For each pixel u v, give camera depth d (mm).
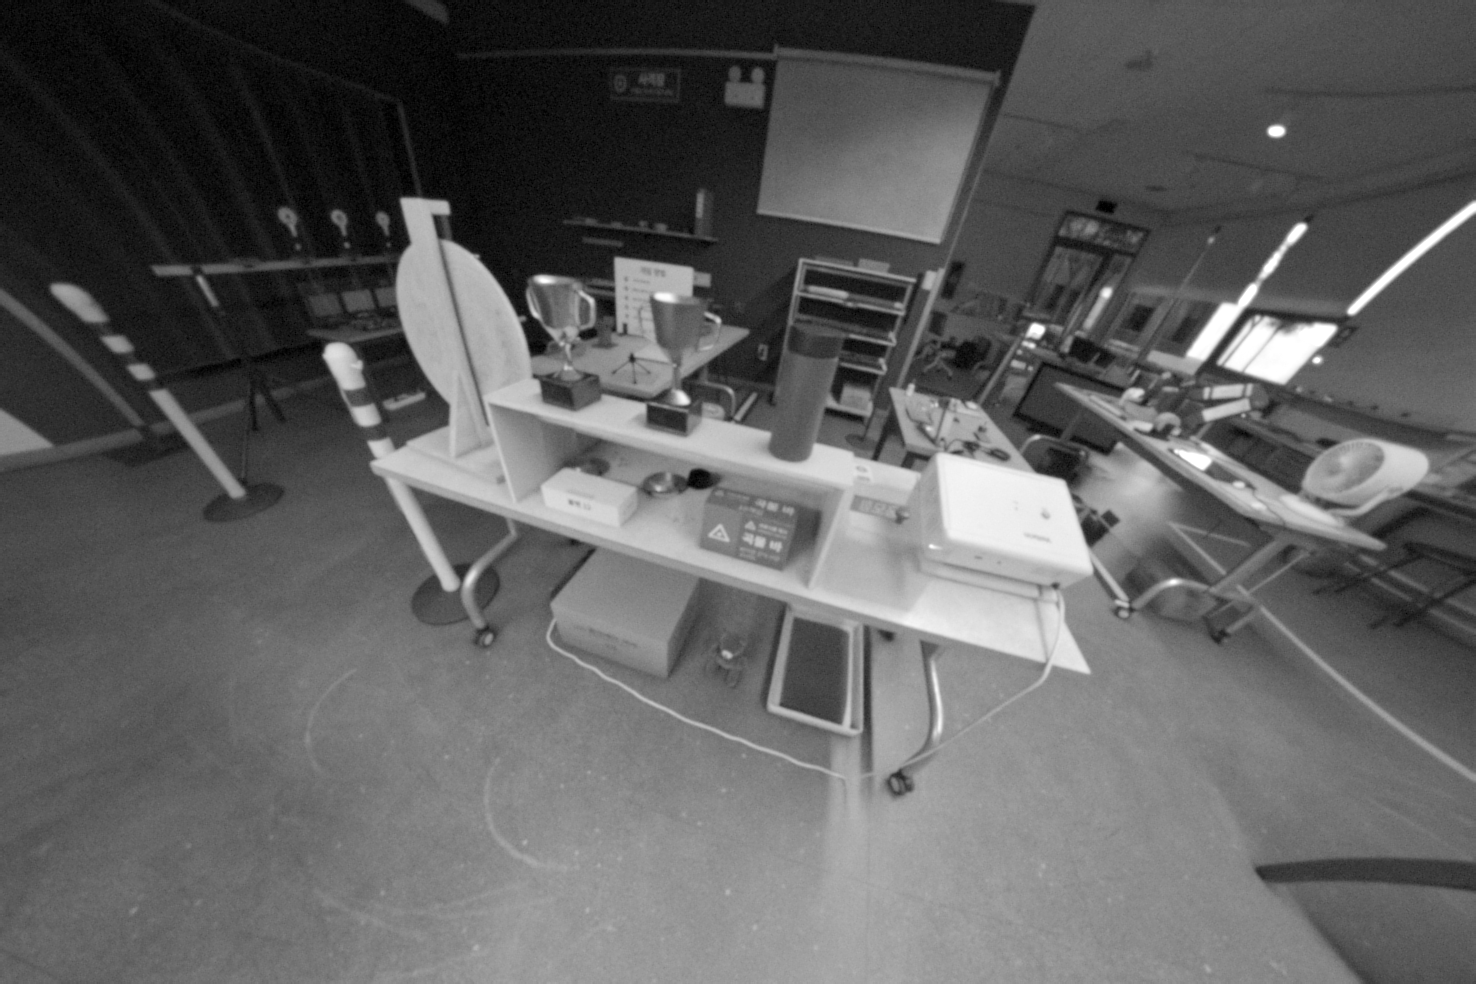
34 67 1251
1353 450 1164
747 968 677
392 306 2290
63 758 736
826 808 941
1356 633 1770
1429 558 1678
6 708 795
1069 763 1090
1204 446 1878
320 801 772
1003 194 5043
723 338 2158
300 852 693
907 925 755
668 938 701
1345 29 1618
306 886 654
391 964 596
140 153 1430
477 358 723
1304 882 851
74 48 1287
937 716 888
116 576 1112
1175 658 1493
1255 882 842
